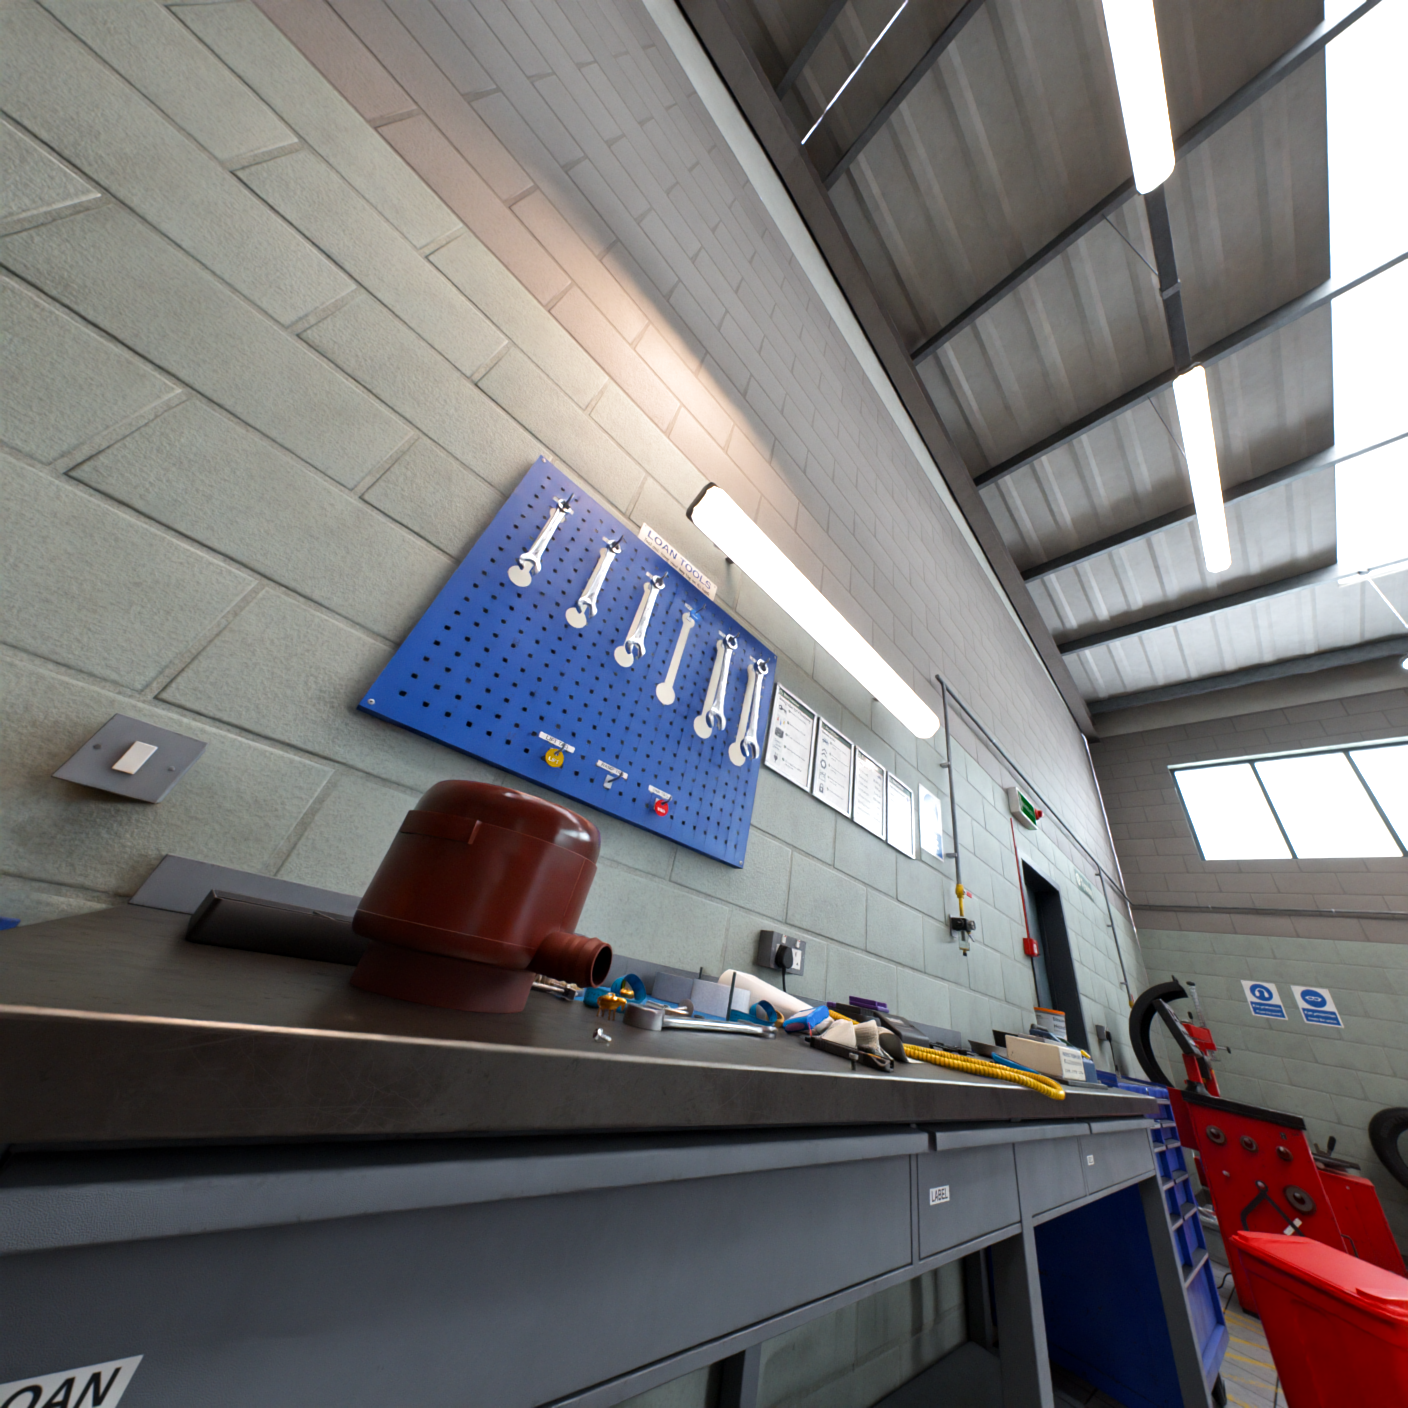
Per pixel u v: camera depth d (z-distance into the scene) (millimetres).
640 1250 317
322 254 892
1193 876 5499
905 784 2114
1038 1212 742
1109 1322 1319
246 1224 193
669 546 1382
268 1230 210
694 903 1109
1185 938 5299
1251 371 3742
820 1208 435
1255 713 5822
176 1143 199
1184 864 5604
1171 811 5928
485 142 1284
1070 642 6171
